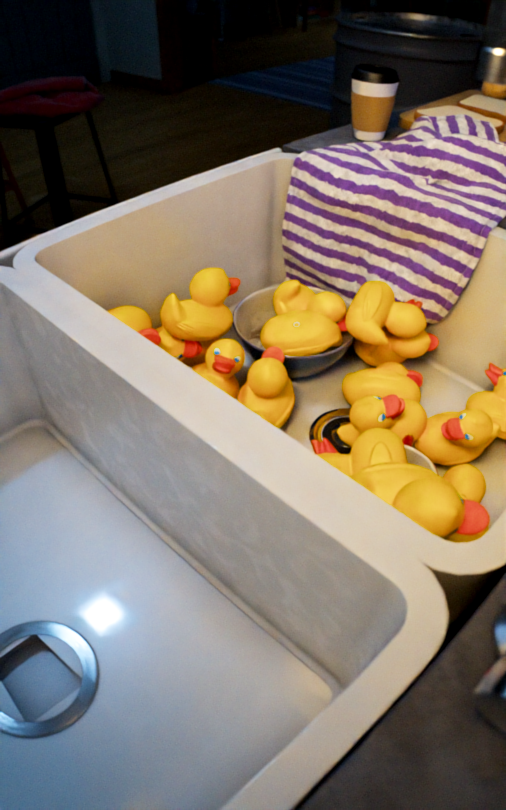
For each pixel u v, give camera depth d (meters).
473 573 0.305
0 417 0.640
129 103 3.826
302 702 0.446
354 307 0.646
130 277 0.669
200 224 0.701
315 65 4.696
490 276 0.619
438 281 0.657
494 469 0.624
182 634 0.491
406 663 0.269
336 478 0.354
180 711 0.440
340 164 0.691
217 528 0.452
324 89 4.068
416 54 1.811
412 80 1.892
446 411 0.690
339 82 2.099
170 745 0.419
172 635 0.491
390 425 0.582
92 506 0.591
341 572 0.341
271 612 0.475
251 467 0.361
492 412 0.624
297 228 0.775
